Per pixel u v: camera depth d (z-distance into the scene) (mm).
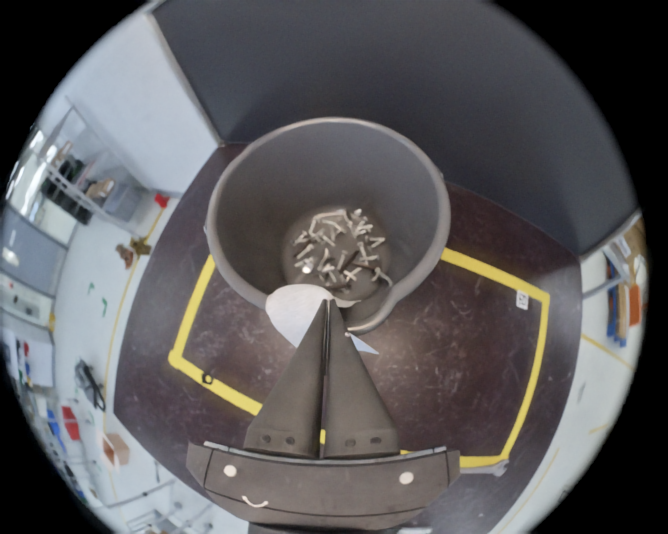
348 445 85
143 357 506
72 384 1316
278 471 70
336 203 531
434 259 244
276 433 93
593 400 590
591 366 751
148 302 554
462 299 457
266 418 101
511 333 412
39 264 1325
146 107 628
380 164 381
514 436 322
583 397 684
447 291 467
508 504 213
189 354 494
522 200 435
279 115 529
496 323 427
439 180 274
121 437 1107
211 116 570
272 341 483
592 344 815
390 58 273
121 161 1116
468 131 360
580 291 385
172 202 1700
